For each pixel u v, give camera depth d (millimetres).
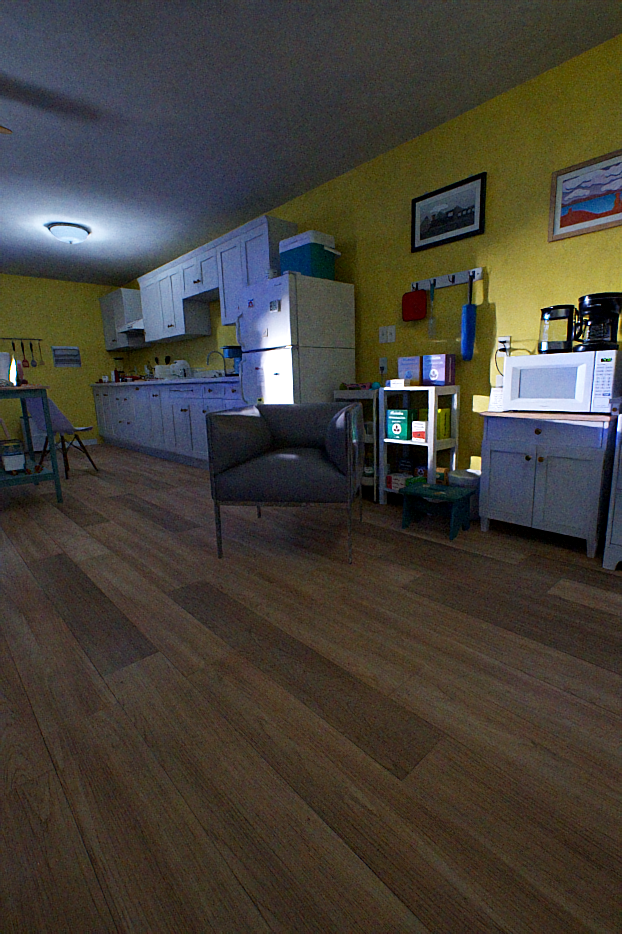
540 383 2085
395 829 838
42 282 5936
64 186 3251
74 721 1137
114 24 1808
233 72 2113
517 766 965
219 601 1738
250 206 3736
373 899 726
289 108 2407
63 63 2016
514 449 2198
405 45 1975
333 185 3281
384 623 1545
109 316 6273
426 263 2820
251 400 3329
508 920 692
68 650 1445
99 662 1377
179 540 2432
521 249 2389
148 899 736
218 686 1250
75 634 1537
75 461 5146
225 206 3719
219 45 1940
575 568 1929
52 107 2331
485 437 2321
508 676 1254
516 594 1719
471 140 2492
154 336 5253
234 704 1178
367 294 3208
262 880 759
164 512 2974
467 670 1285
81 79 2126
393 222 2952
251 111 2423
